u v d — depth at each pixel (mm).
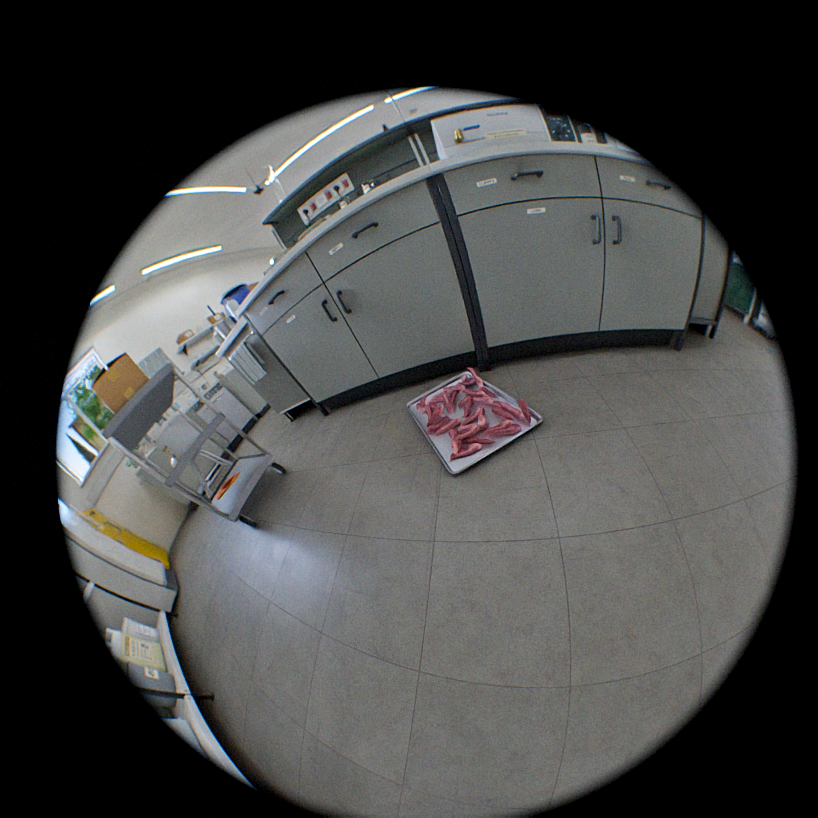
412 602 423
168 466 1295
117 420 257
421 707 257
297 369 1022
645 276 379
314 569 573
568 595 315
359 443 934
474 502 537
